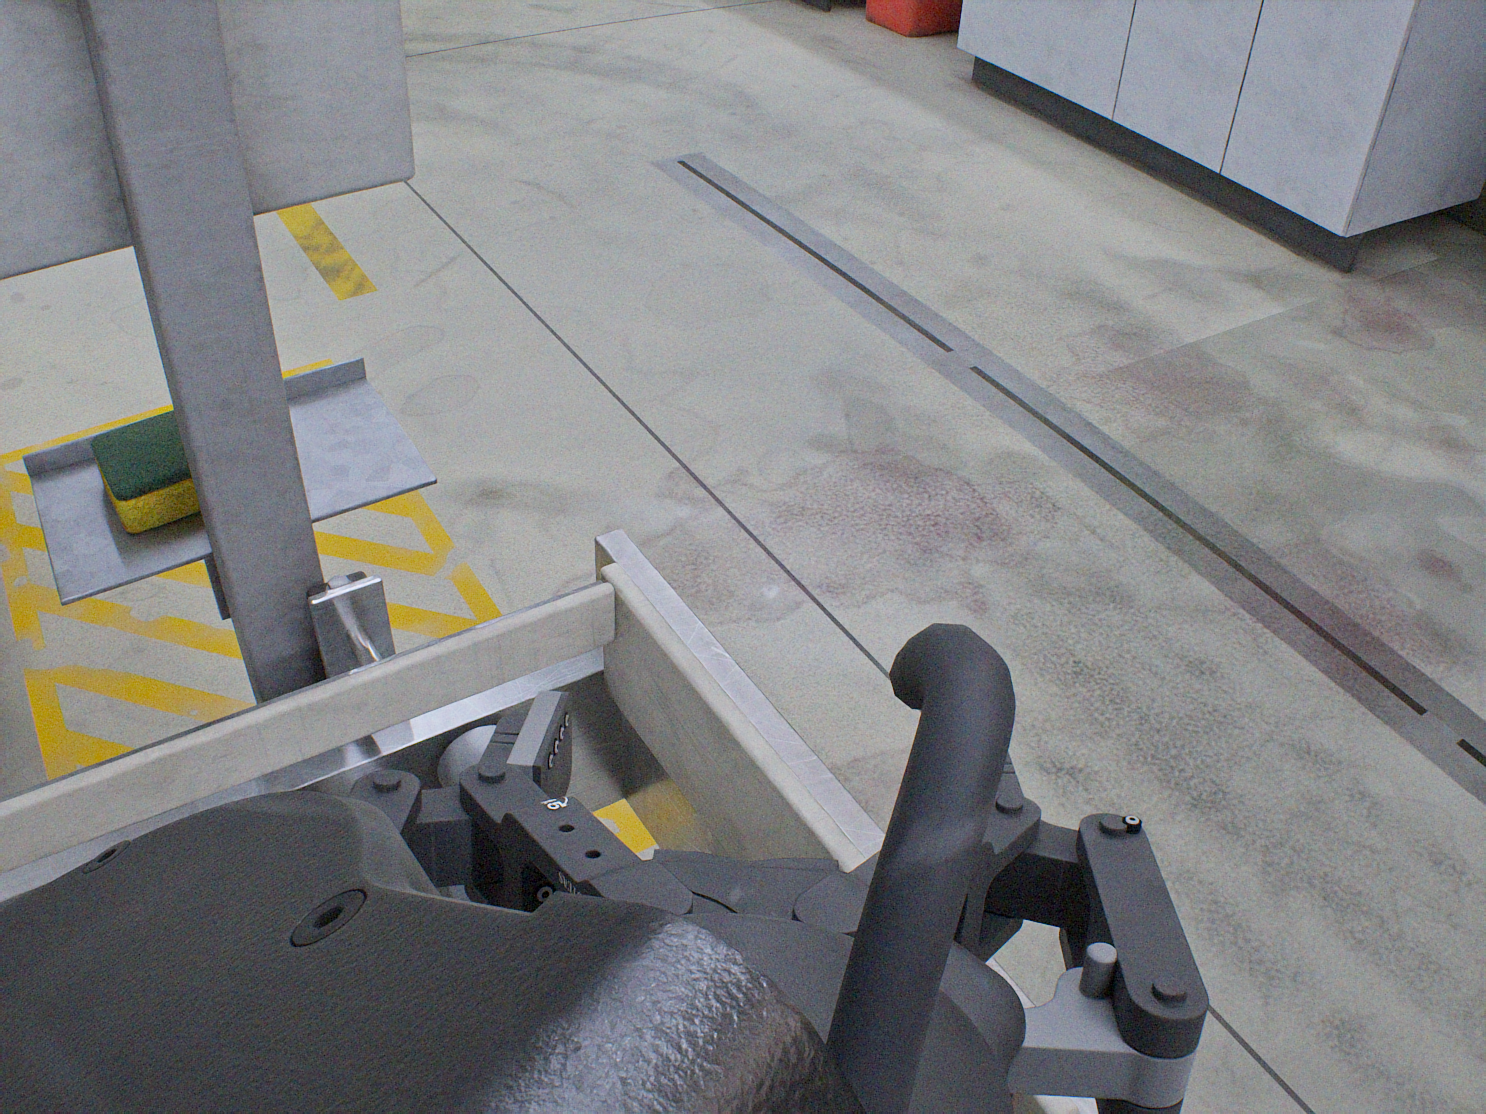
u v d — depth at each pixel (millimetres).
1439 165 2610
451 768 679
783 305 2385
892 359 2249
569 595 663
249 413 577
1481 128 2624
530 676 727
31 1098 51
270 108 548
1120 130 3073
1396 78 2326
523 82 3316
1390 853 1428
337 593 637
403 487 716
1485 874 1403
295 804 74
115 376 2134
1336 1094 1188
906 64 3551
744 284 2445
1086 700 1616
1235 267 2626
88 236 535
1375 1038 1237
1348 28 2359
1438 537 1915
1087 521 1909
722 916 147
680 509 1893
